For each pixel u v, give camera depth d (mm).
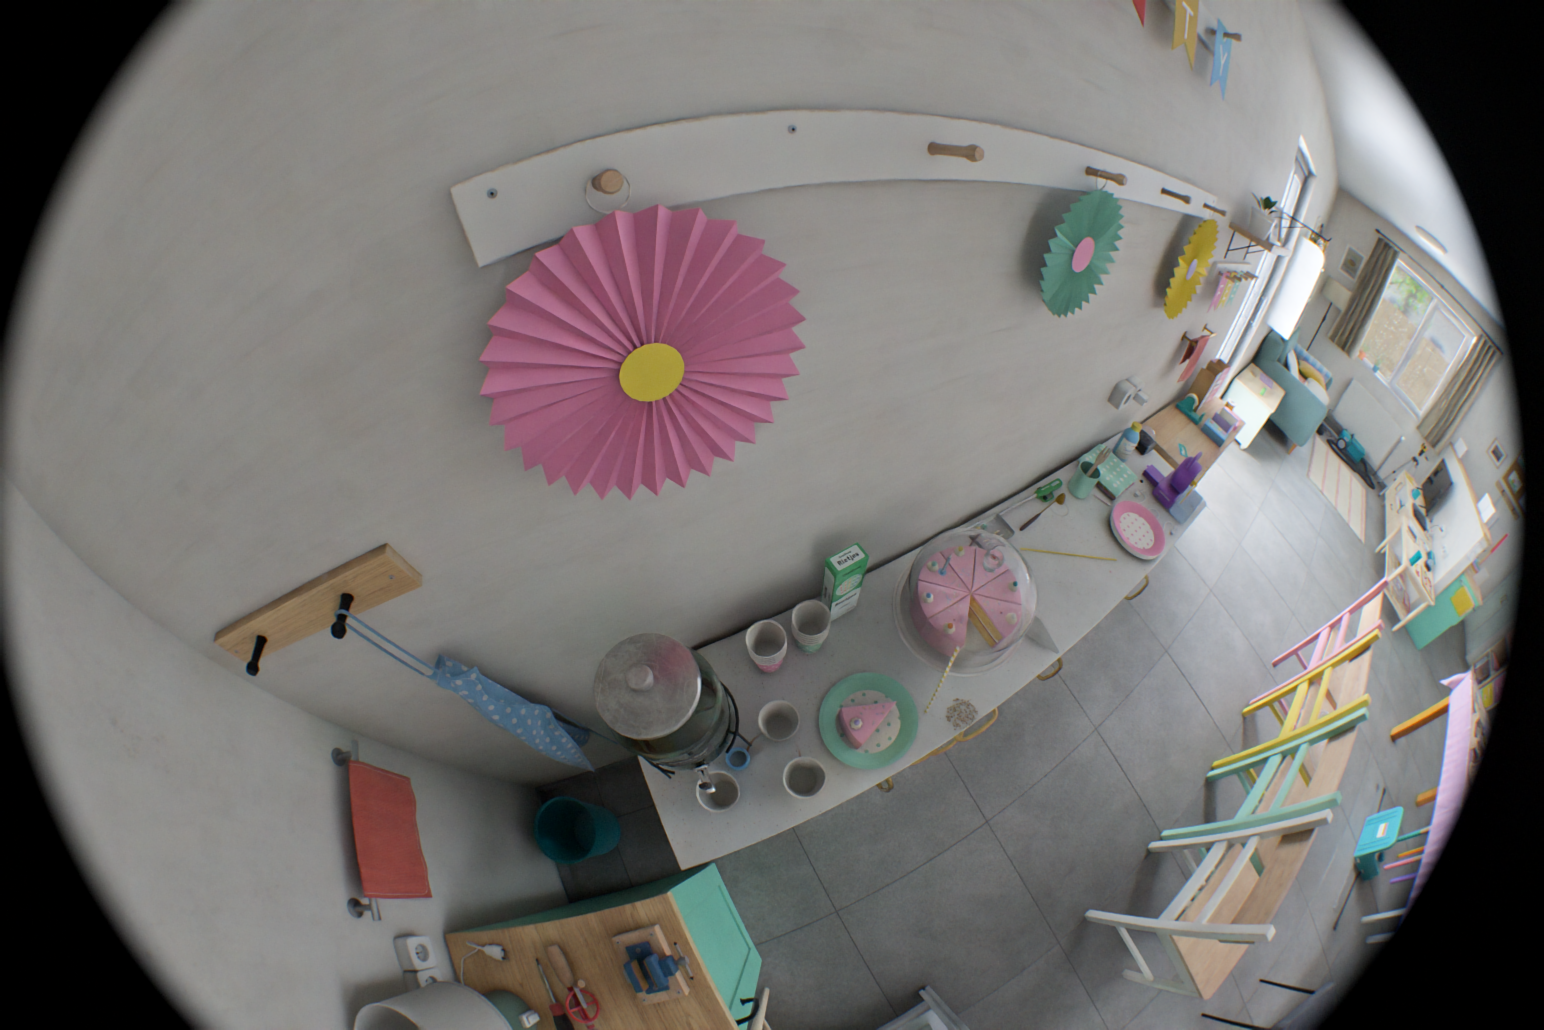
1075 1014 574
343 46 103
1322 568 1390
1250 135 411
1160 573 1658
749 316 368
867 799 1282
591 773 1333
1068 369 770
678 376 390
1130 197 454
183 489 209
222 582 292
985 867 1057
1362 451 1728
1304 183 797
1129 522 956
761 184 311
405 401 319
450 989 321
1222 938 302
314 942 228
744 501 629
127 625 177
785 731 758
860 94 285
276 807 333
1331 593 1265
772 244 374
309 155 144
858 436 633
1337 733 449
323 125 136
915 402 633
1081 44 259
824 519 755
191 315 145
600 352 340
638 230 282
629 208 286
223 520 260
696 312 349
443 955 455
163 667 226
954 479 868
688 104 253
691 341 374
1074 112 338
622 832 1247
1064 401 862
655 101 243
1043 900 924
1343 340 1716
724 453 479
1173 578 1626
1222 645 1344
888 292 467
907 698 768
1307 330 2209
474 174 226
